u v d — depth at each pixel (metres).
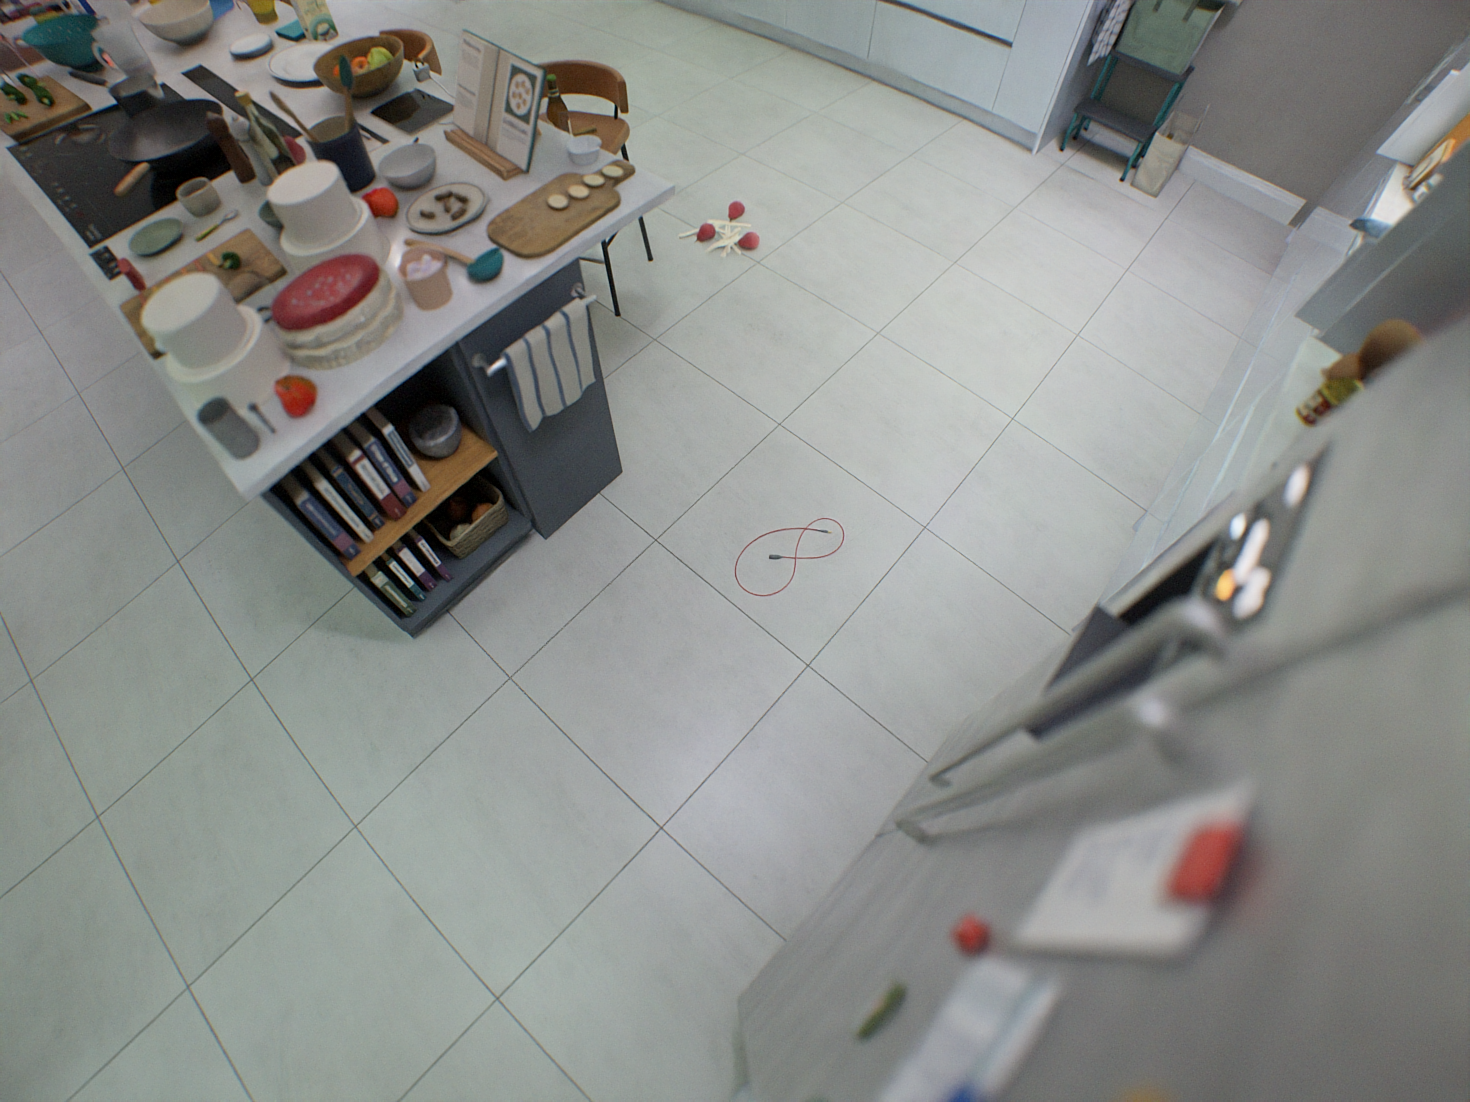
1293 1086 0.202
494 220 1.456
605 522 2.153
